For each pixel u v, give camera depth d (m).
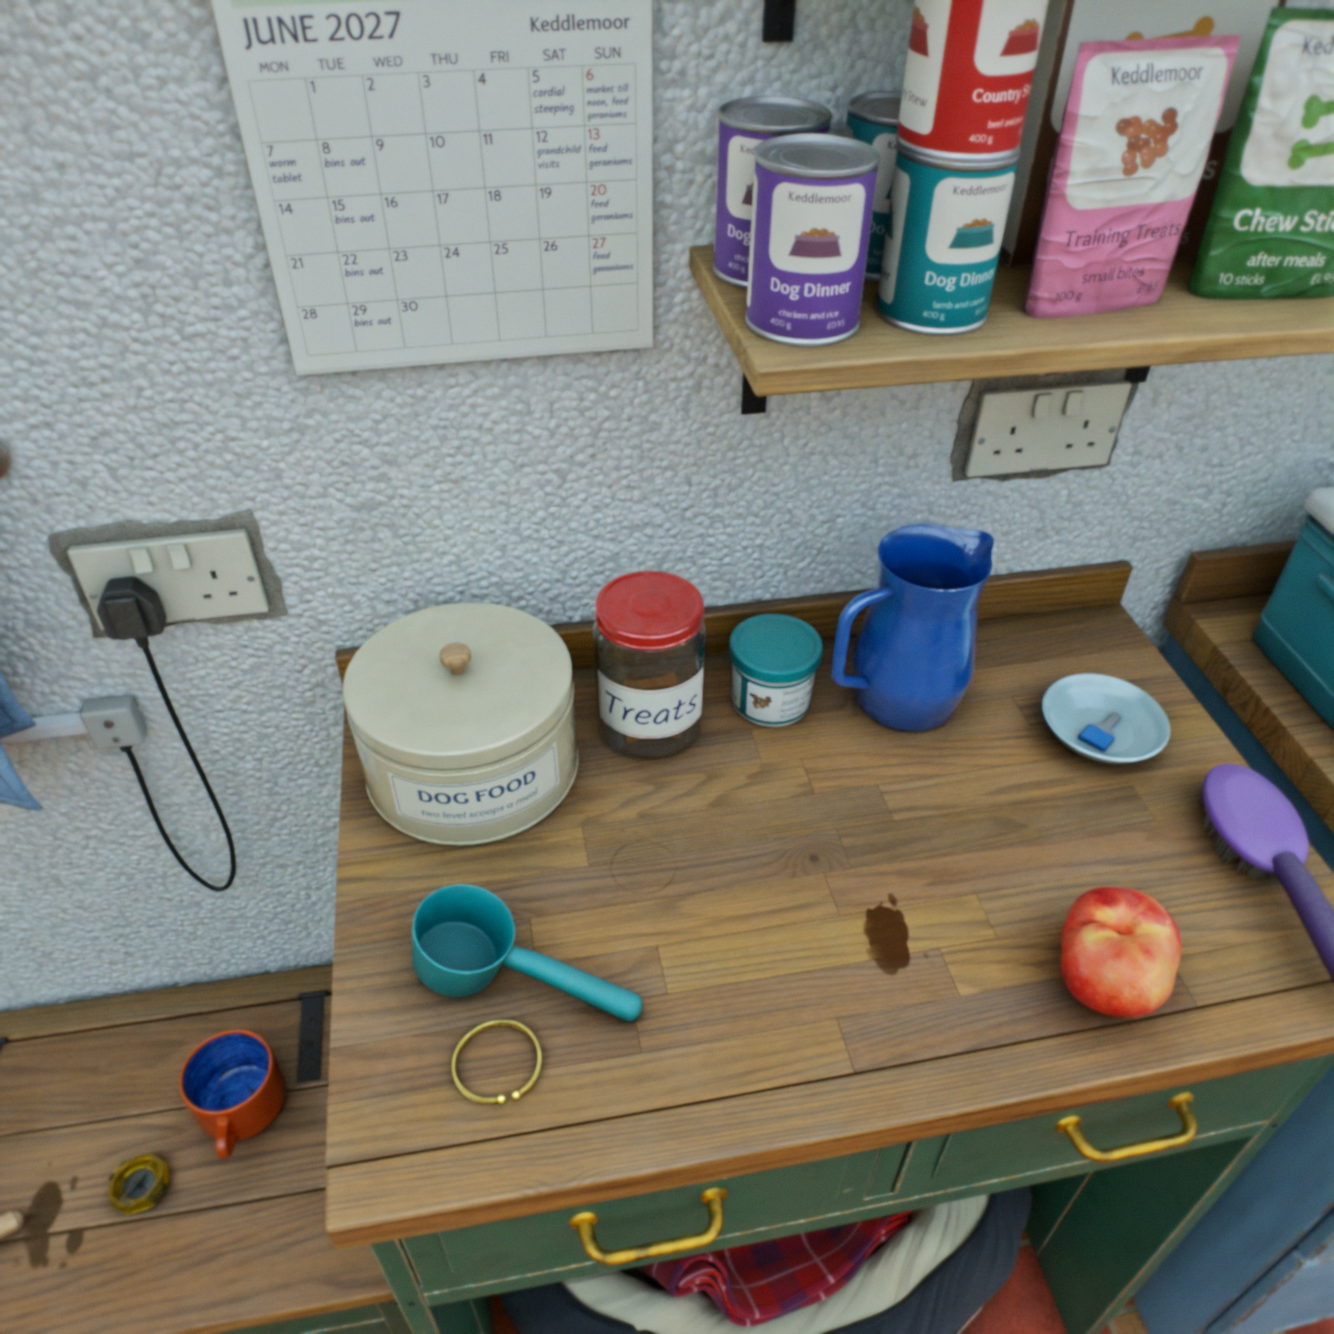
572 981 0.781
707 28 0.735
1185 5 0.698
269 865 1.208
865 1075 0.761
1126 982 0.745
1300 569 1.036
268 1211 1.104
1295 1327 1.437
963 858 0.906
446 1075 0.757
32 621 0.942
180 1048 1.238
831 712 1.035
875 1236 1.359
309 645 1.018
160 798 1.110
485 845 0.911
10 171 0.709
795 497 1.012
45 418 0.825
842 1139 0.731
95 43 0.671
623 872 0.892
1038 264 0.717
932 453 1.009
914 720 0.998
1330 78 0.676
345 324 0.810
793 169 0.629
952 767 0.984
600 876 0.888
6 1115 1.174
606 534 0.999
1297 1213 1.106
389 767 0.861
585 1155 0.716
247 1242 1.081
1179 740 1.012
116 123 0.703
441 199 0.764
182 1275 1.056
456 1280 0.840
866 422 0.972
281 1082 1.171
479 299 0.817
